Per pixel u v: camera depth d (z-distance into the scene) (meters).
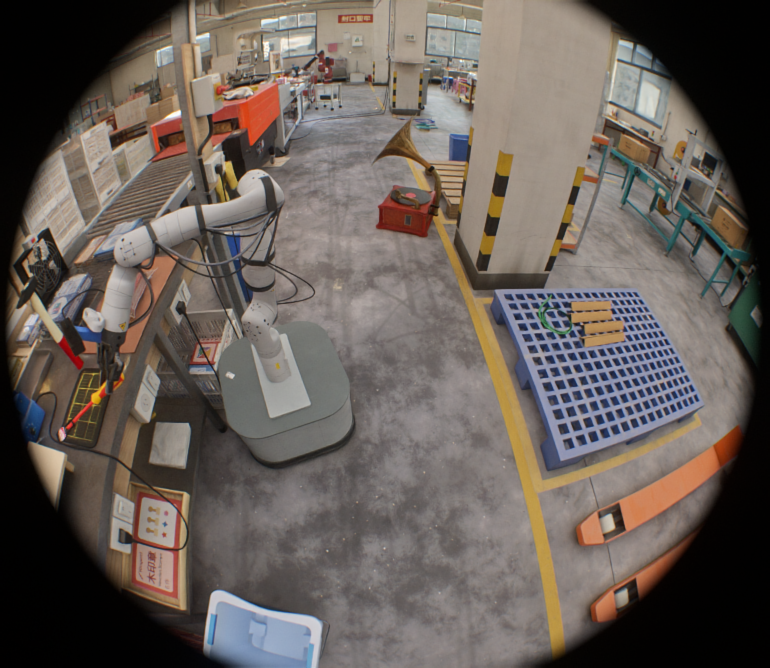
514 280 1.978
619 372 1.462
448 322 1.825
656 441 1.266
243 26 7.317
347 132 4.340
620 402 1.300
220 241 1.377
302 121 4.974
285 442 1.113
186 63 0.750
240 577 0.903
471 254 2.004
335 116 5.166
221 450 1.274
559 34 0.899
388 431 1.388
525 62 1.033
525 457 1.291
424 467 1.277
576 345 1.726
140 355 0.730
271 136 3.097
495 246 1.783
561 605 0.804
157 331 0.859
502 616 0.815
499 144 1.408
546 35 0.915
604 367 1.445
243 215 0.644
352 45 8.509
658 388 1.341
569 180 1.481
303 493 1.182
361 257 2.202
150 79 7.755
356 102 6.219
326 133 4.322
